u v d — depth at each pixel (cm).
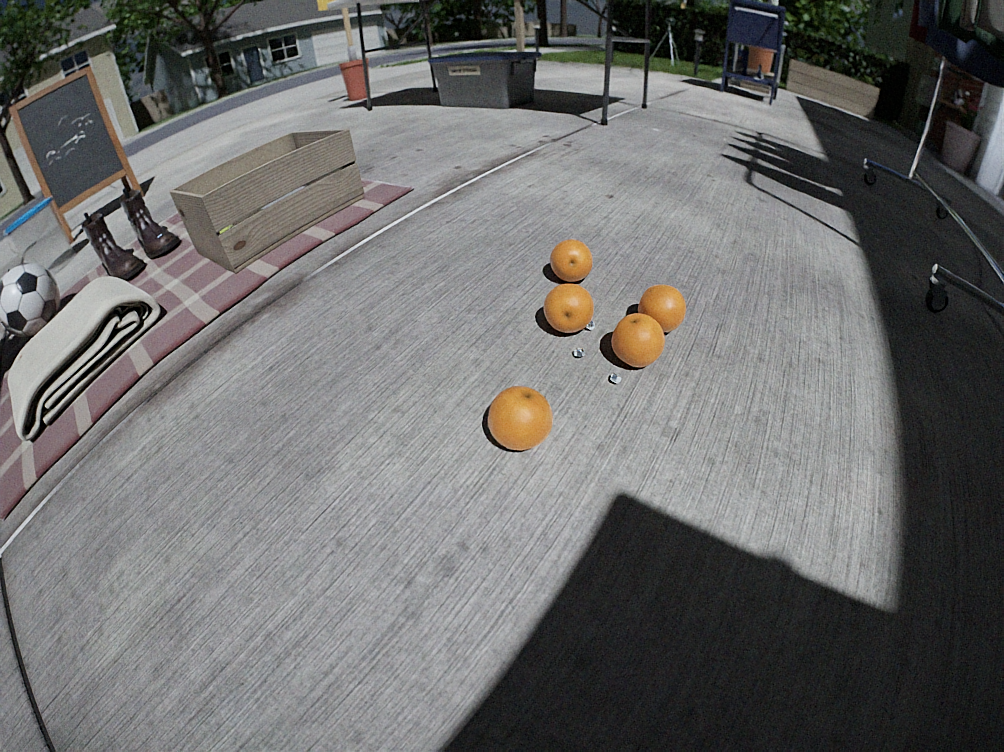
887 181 127.1
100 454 46.4
